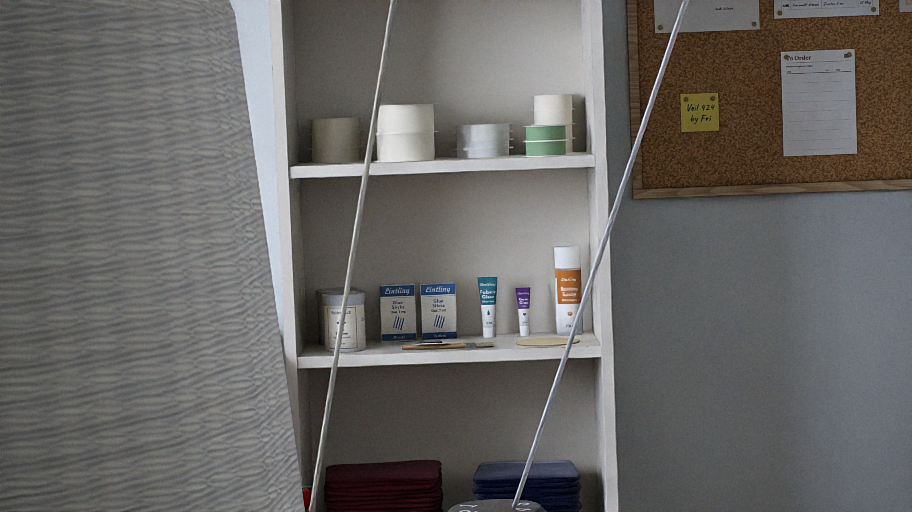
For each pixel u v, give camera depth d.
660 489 4.347
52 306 0.126
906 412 4.335
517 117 4.263
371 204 4.276
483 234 4.280
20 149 0.125
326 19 4.250
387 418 4.308
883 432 4.338
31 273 0.125
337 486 4.073
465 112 4.263
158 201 0.131
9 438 0.124
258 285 0.142
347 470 4.175
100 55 0.129
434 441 4.311
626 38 4.281
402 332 4.228
